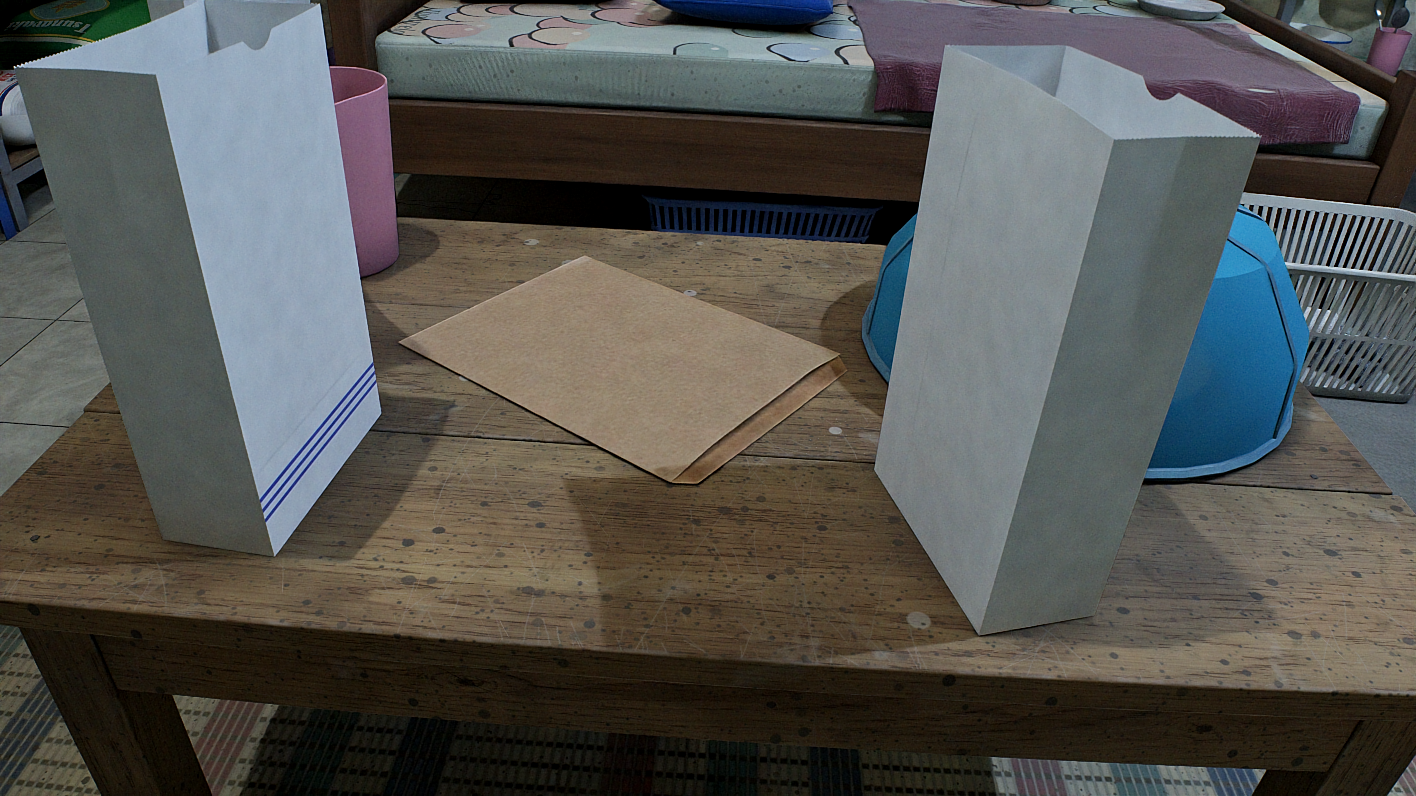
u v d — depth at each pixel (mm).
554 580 555
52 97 424
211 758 926
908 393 589
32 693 977
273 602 530
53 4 2292
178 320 479
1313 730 567
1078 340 432
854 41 1785
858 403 722
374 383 669
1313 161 1672
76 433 651
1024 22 2009
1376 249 1695
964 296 511
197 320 477
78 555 552
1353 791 594
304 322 563
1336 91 1644
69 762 911
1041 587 520
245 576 546
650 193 1910
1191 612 551
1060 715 569
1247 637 535
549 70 1697
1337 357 1525
